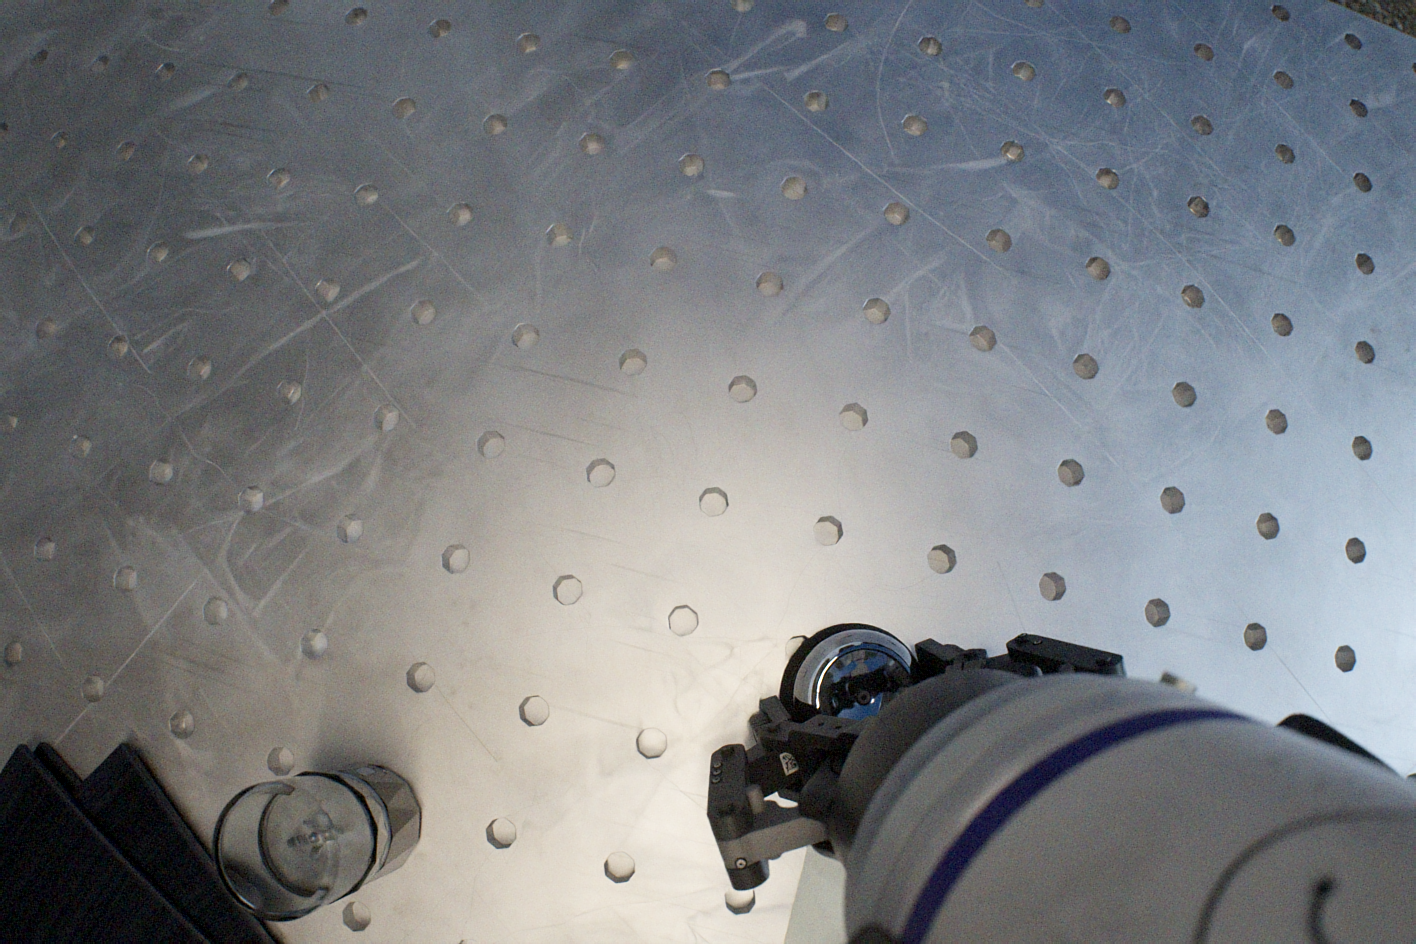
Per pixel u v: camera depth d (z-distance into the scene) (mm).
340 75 434
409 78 433
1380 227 422
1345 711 364
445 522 381
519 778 357
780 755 305
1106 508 385
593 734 361
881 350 401
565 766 358
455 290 405
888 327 403
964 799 146
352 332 400
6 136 428
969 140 427
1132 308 407
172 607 370
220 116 428
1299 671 368
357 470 386
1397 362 404
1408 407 398
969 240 414
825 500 385
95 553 375
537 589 375
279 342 399
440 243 411
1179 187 423
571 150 423
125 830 337
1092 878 108
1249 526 384
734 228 414
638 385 396
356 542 378
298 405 392
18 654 374
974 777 149
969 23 444
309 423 390
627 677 367
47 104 433
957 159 424
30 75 438
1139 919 97
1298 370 402
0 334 400
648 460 388
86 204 417
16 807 333
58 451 386
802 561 379
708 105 429
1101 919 101
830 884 348
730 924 344
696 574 377
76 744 355
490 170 420
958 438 404
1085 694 159
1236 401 397
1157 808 113
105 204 417
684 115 428
